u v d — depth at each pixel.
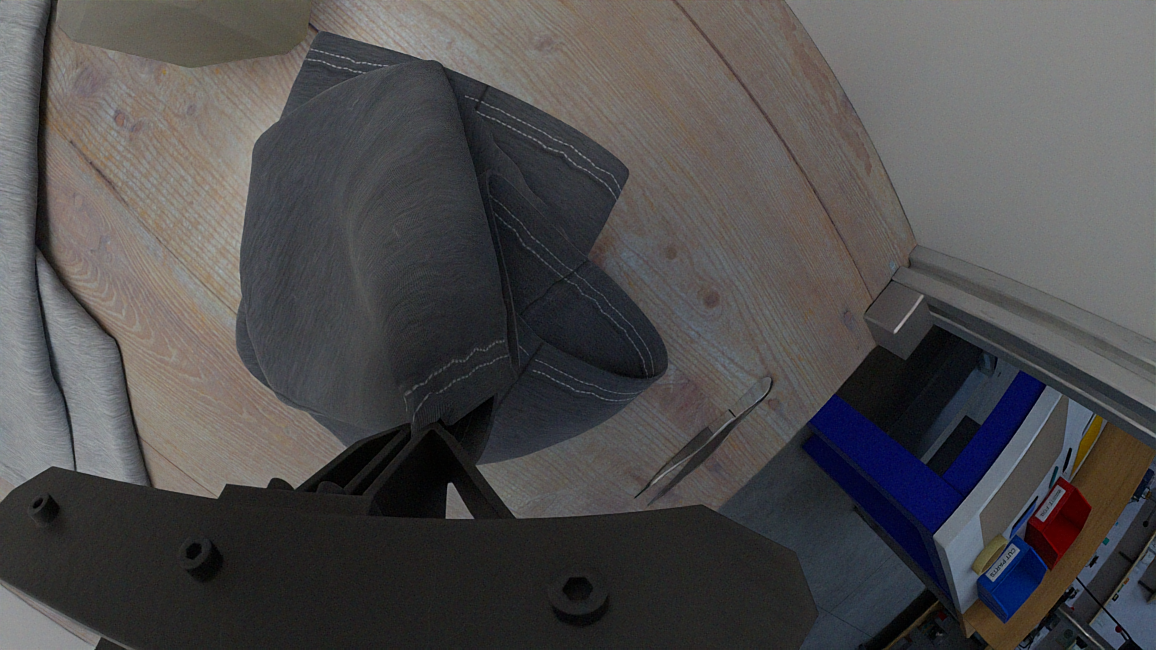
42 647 0.198
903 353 0.298
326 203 0.169
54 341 0.163
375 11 0.176
